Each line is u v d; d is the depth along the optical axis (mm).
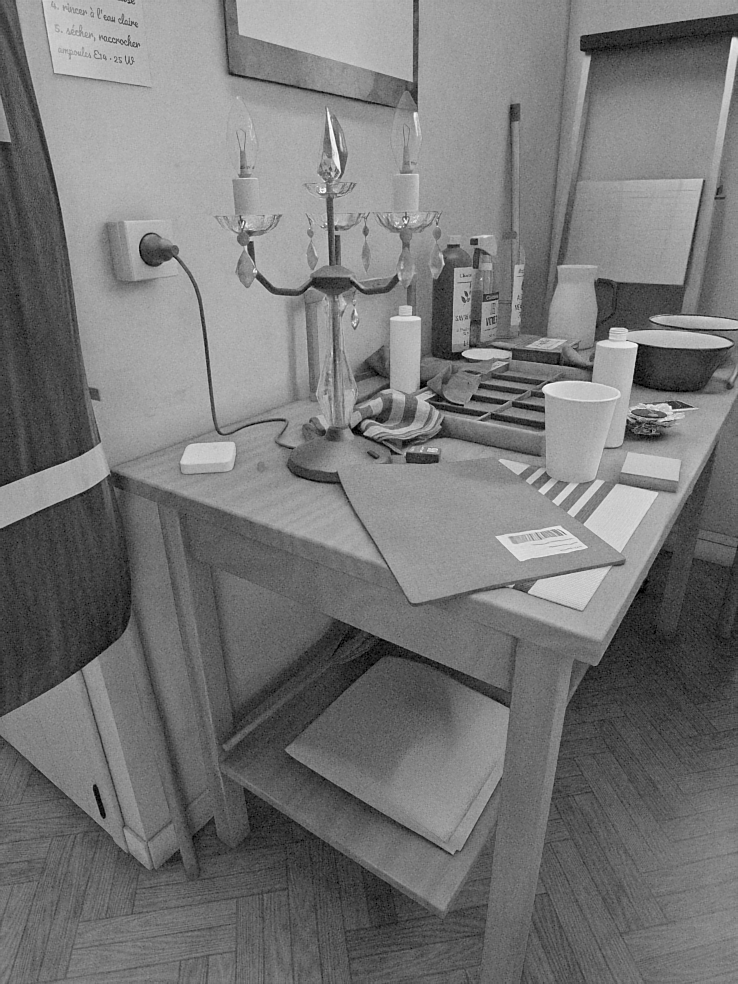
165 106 781
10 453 599
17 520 619
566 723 1379
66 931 982
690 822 1143
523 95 1574
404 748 1006
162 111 779
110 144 734
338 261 808
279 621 1226
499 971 770
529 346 1260
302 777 998
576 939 960
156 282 830
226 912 1011
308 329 1046
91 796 1115
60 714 1053
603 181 1672
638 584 573
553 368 1181
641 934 963
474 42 1332
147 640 958
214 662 960
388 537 623
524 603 524
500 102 1485
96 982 913
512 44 1470
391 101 1133
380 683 1156
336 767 973
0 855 1104
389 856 870
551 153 1798
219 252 905
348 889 1044
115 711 936
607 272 1710
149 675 907
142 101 754
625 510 677
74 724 1027
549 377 1180
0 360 571
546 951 945
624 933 966
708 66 1561
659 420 879
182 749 1078
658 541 624
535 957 938
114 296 785
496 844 688
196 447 845
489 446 873
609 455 833
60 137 685
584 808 1179
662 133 1673
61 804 1204
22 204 559
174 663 1016
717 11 1510
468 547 601
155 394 870
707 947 941
